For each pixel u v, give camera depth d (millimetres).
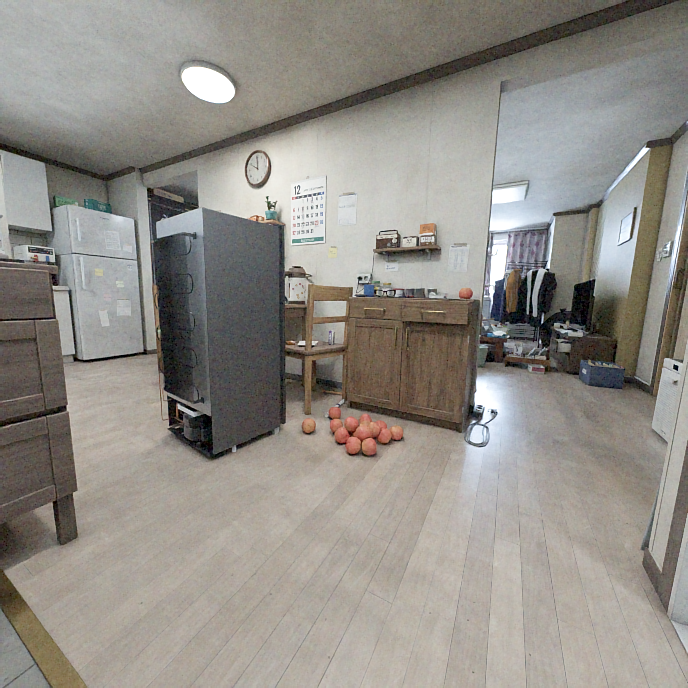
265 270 1533
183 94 2255
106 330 3467
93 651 655
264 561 888
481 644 686
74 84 2174
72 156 3326
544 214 5079
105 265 3403
